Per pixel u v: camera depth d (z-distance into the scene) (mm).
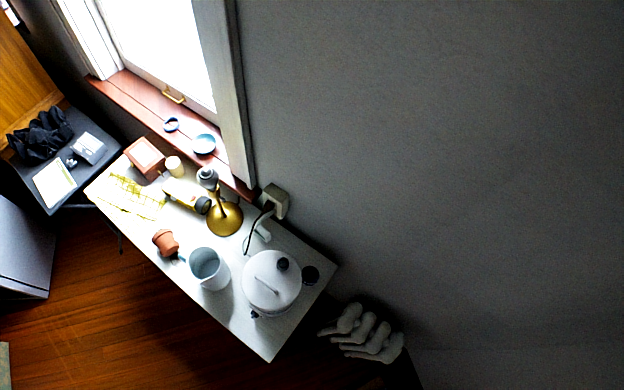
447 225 505
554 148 281
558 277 403
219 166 983
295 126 583
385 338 948
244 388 1385
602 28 176
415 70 334
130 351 1428
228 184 953
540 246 389
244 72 552
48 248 1585
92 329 1463
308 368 1440
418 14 281
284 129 615
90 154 1144
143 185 1052
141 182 1057
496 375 742
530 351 606
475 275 555
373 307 1153
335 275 1147
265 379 1407
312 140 582
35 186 1123
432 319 864
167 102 1114
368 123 452
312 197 769
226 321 851
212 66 569
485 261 503
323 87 455
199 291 888
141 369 1391
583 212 303
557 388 529
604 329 395
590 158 257
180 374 1395
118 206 1006
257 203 1091
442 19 269
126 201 1017
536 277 439
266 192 844
